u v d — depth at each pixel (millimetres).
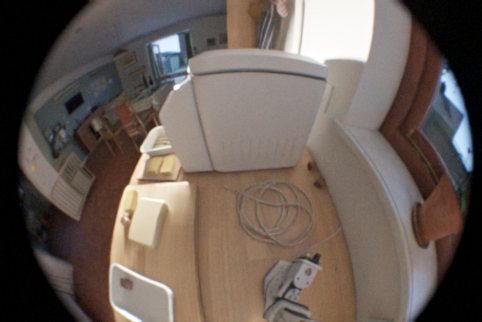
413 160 138
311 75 173
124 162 1617
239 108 221
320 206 302
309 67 162
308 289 175
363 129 251
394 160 181
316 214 289
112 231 907
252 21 702
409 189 126
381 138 236
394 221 104
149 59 2400
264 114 234
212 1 982
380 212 149
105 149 1899
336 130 264
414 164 135
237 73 170
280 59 155
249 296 176
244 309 156
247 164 345
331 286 167
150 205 246
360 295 118
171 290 152
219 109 218
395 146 200
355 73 164
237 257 233
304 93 200
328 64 235
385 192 135
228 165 341
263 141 287
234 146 292
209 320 132
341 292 149
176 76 5907
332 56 207
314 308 139
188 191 300
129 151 1787
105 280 475
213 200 319
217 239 257
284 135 278
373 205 170
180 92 184
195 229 250
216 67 159
